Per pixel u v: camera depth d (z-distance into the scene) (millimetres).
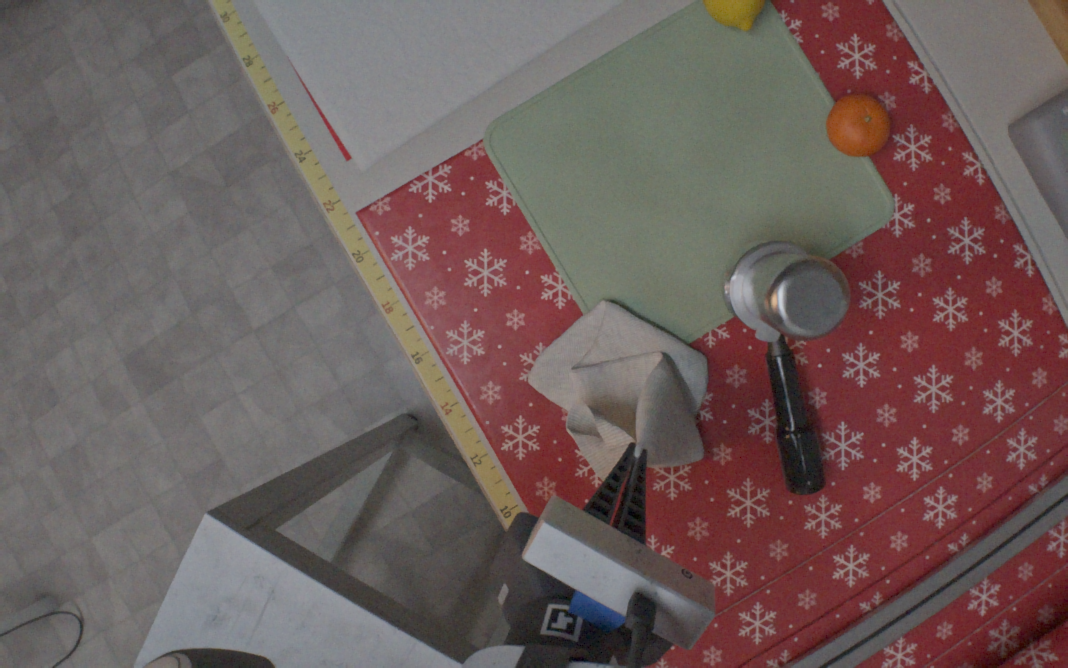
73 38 1525
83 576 1480
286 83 604
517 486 591
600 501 424
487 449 593
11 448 1491
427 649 651
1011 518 577
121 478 1488
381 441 1196
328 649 652
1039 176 577
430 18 605
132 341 1498
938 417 592
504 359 595
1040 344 593
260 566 655
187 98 1517
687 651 586
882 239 597
